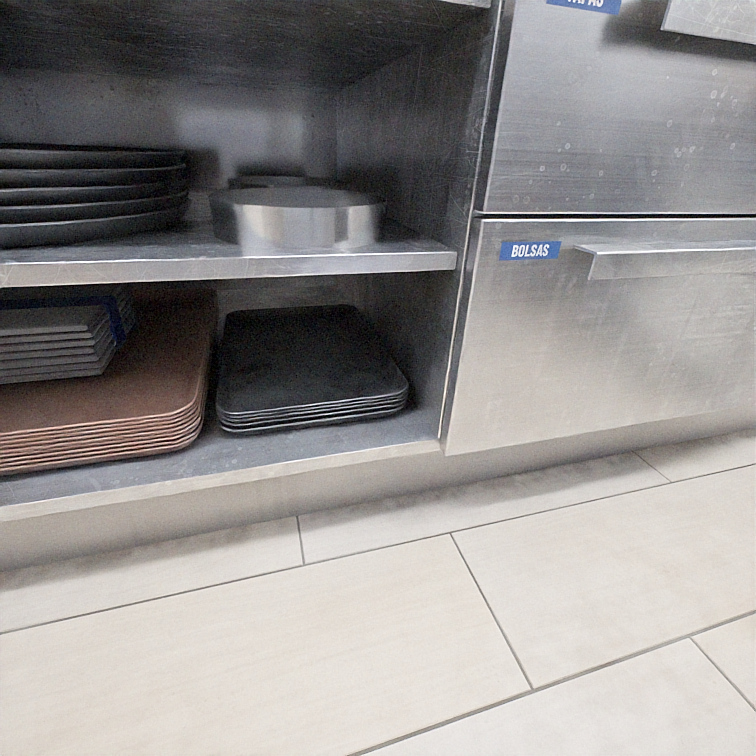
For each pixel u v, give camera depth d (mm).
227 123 865
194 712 390
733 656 453
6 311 536
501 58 331
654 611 495
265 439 510
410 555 550
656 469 725
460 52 386
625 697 414
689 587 525
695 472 720
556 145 366
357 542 565
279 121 890
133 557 532
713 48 365
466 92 383
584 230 415
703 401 612
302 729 382
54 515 490
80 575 507
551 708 404
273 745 371
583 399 535
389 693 410
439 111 438
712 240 469
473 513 619
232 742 371
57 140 802
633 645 459
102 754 361
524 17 312
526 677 428
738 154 425
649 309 492
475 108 370
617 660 446
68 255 350
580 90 349
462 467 654
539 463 704
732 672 439
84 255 352
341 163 911
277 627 461
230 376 584
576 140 369
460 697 409
